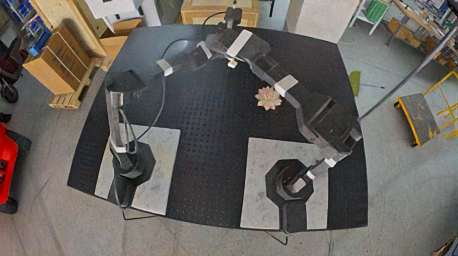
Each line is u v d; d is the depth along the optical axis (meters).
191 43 1.019
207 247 1.305
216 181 0.706
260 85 0.877
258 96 0.779
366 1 3.073
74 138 1.721
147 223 1.384
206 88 0.878
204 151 0.756
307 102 0.316
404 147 1.537
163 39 1.049
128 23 1.711
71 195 1.462
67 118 1.836
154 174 0.705
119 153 0.555
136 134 0.776
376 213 1.295
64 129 1.775
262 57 0.363
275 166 0.695
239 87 0.875
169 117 0.823
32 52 1.159
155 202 0.661
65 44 1.499
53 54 1.352
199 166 0.732
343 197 0.650
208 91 0.871
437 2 2.763
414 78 1.999
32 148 1.685
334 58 0.960
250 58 0.364
